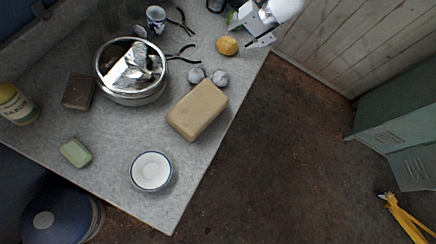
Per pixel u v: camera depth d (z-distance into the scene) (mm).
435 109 1290
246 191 1531
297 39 1805
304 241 1516
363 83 1857
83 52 661
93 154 575
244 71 788
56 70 624
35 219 819
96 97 626
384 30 1471
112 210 1294
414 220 1678
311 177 1695
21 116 521
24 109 513
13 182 843
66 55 645
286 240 1488
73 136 578
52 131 569
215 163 1543
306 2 1549
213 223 1408
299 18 1660
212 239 1376
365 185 1794
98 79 578
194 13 820
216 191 1480
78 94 584
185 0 830
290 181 1640
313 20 1626
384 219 1732
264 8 660
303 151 1755
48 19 569
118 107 633
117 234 1261
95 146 583
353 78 1862
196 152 645
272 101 1842
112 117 619
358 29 1538
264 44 749
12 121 528
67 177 544
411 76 1538
